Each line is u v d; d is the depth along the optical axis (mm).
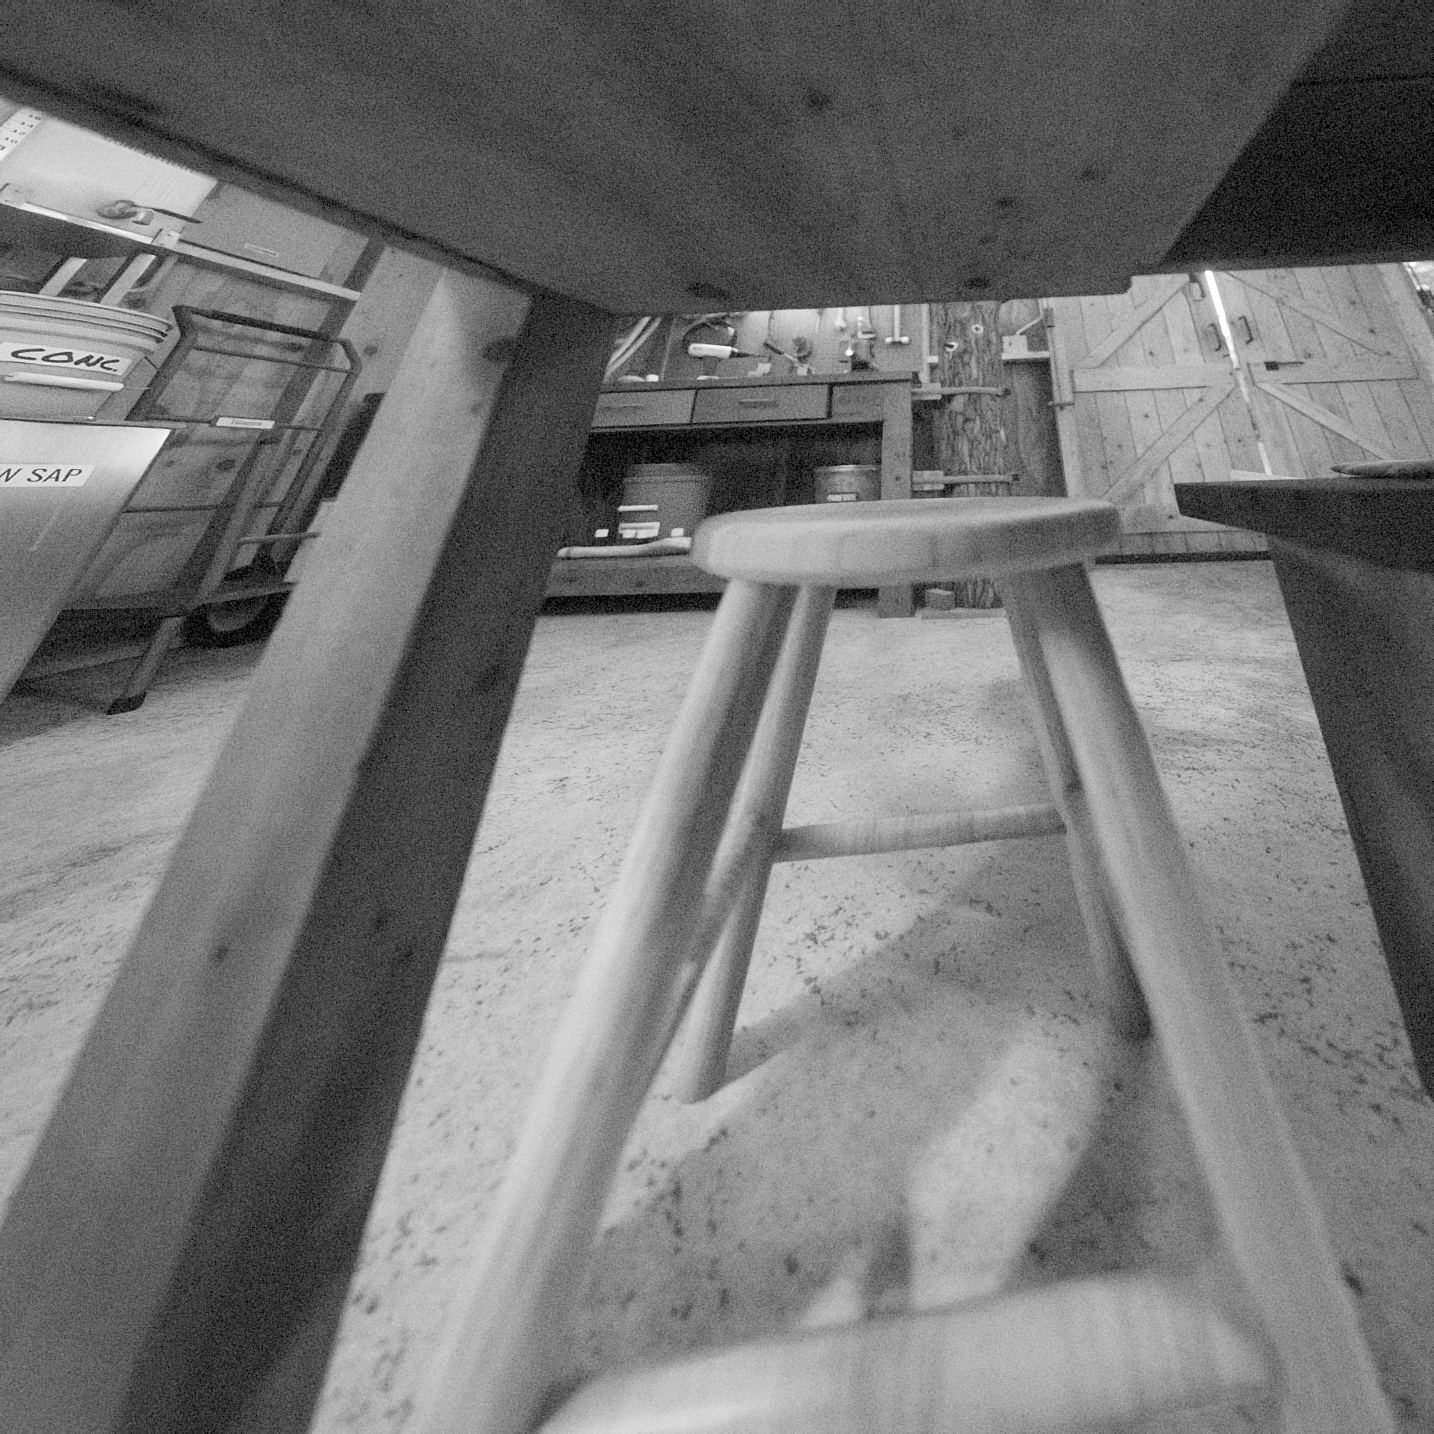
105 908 457
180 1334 138
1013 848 493
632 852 185
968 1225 246
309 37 121
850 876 465
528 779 640
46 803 623
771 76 137
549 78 135
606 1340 216
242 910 170
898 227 221
